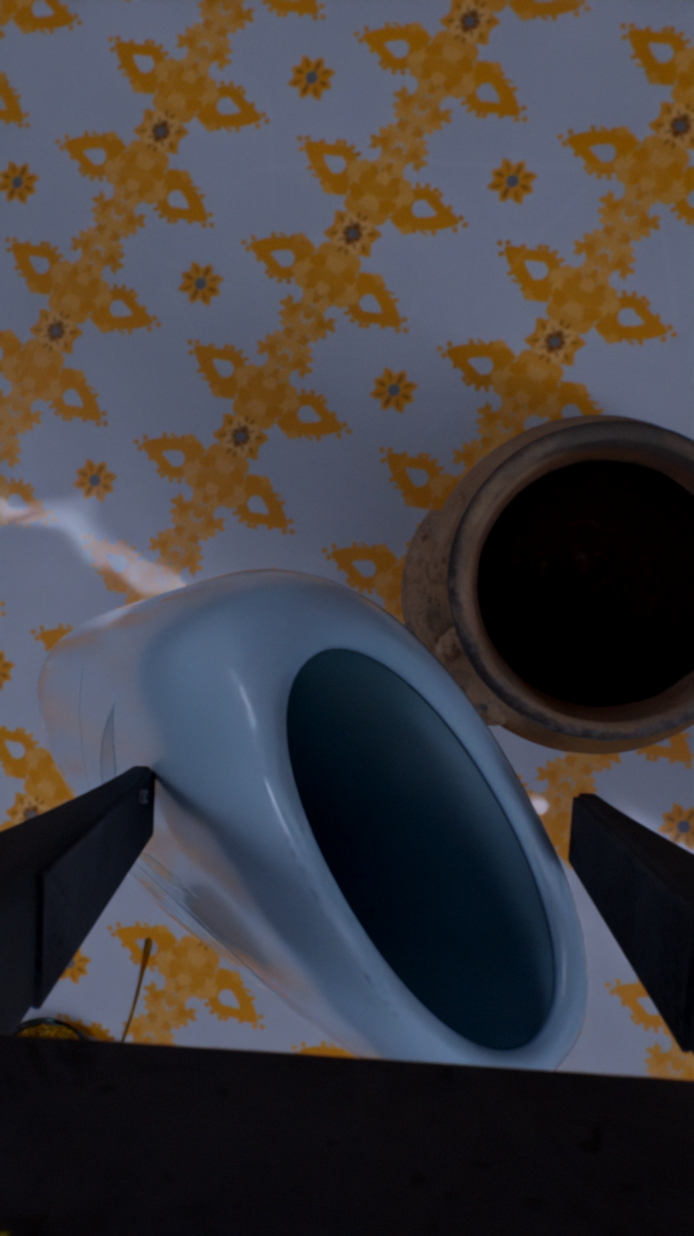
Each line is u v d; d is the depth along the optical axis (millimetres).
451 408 600
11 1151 58
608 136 582
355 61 603
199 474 625
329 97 606
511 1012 212
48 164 634
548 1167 60
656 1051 593
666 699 450
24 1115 62
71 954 137
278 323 615
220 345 621
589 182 584
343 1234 53
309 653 163
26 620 645
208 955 633
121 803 163
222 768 163
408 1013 168
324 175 608
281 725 160
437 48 596
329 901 162
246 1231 53
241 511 622
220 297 620
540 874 184
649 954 137
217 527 624
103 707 216
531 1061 180
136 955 641
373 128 603
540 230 589
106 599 637
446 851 233
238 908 185
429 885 248
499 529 564
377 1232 53
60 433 638
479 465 496
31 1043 71
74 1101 64
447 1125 64
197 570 627
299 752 283
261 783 159
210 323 621
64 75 631
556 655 578
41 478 641
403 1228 54
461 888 233
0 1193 55
